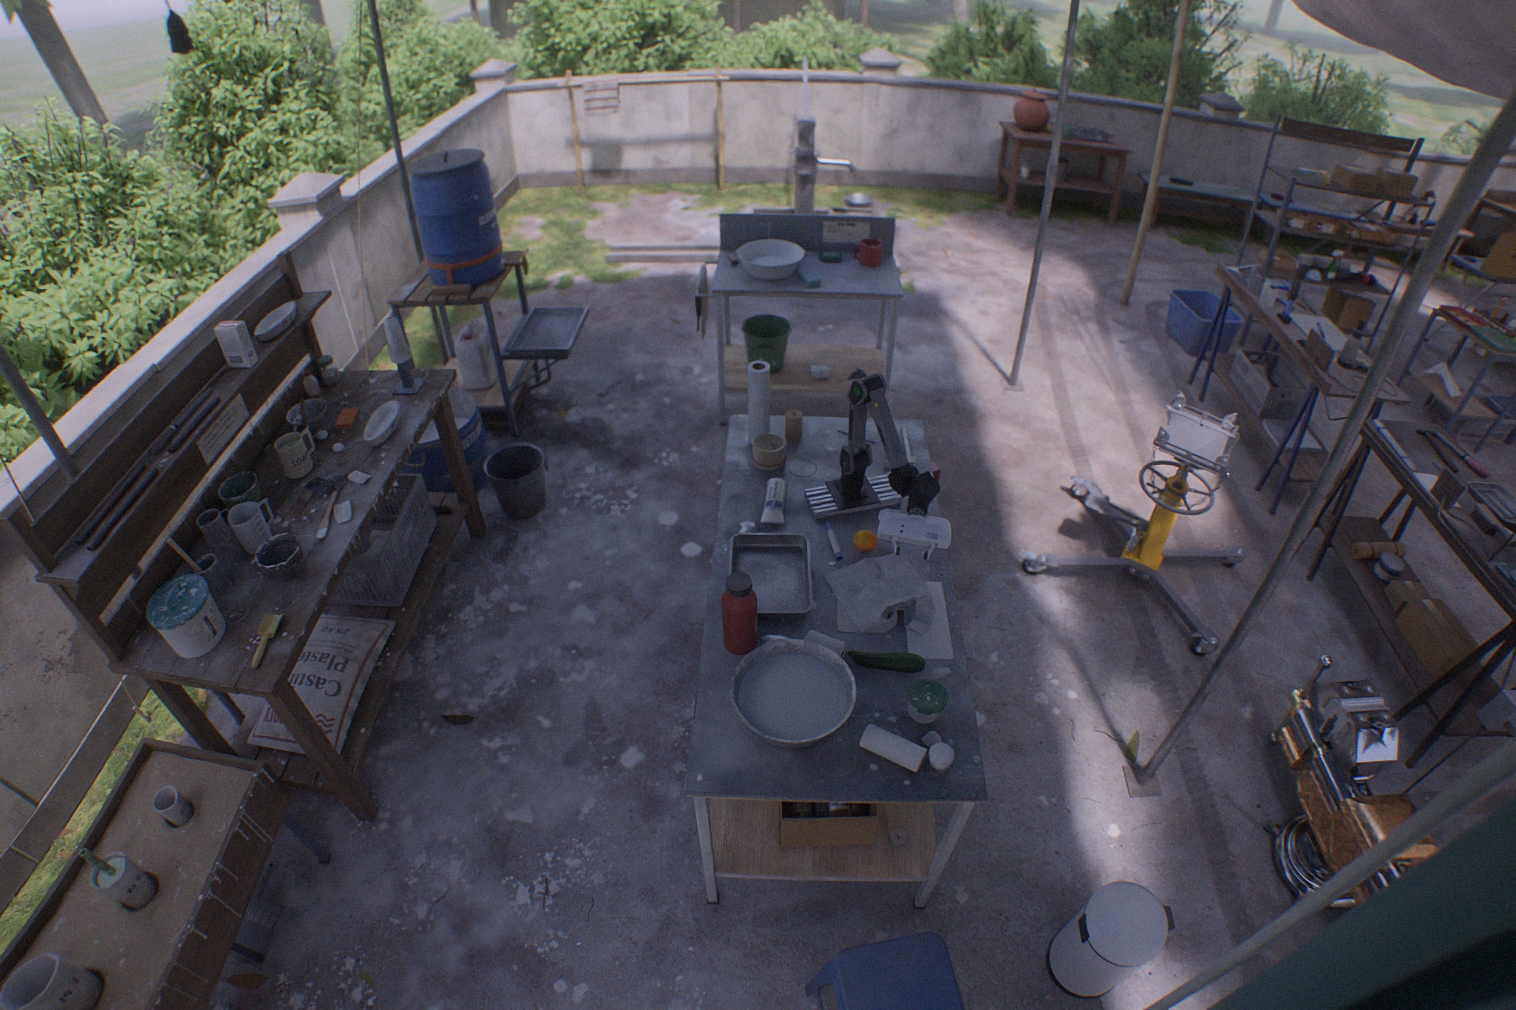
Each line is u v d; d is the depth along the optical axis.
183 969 1.528
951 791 1.716
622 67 7.519
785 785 1.746
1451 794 0.821
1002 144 6.615
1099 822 2.394
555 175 7.249
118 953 1.537
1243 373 3.938
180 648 1.877
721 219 3.883
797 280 3.693
